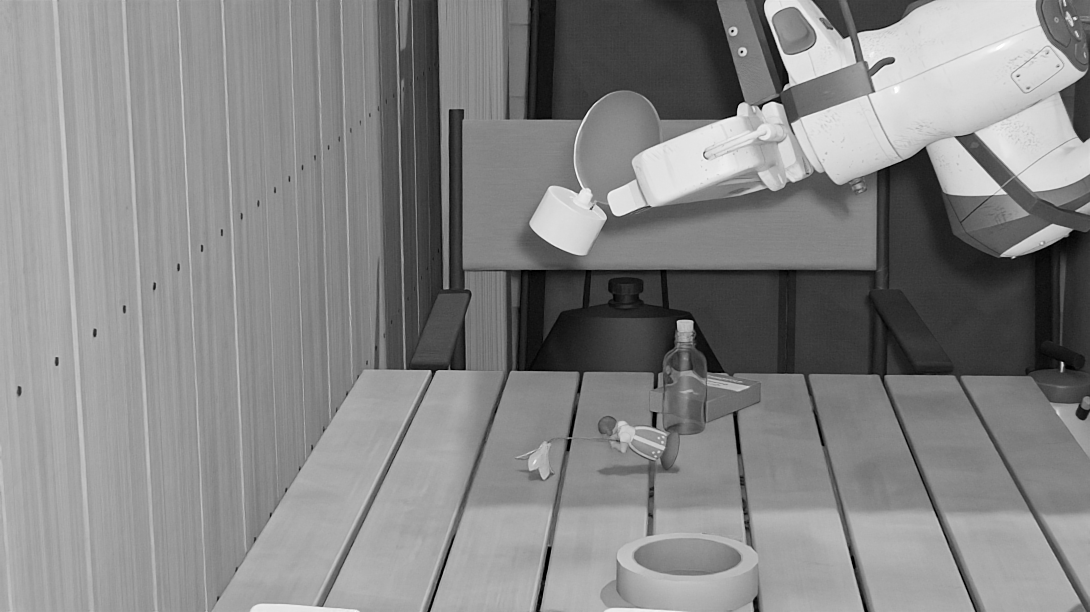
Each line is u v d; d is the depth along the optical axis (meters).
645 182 1.224
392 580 1.388
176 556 1.487
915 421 1.780
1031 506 1.552
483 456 1.683
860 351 3.421
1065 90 4.358
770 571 1.400
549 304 3.444
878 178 2.538
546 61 3.369
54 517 1.198
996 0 1.207
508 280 2.757
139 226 1.377
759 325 3.425
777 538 1.470
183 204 1.500
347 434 1.751
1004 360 3.407
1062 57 1.202
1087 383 3.157
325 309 2.132
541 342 3.445
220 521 1.634
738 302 3.421
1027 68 1.201
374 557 1.435
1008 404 1.835
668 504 1.551
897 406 1.834
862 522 1.504
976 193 1.296
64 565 1.218
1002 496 1.565
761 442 1.718
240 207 1.702
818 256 2.559
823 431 1.756
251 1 1.740
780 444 1.711
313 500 1.567
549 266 2.574
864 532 1.482
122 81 1.334
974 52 1.204
